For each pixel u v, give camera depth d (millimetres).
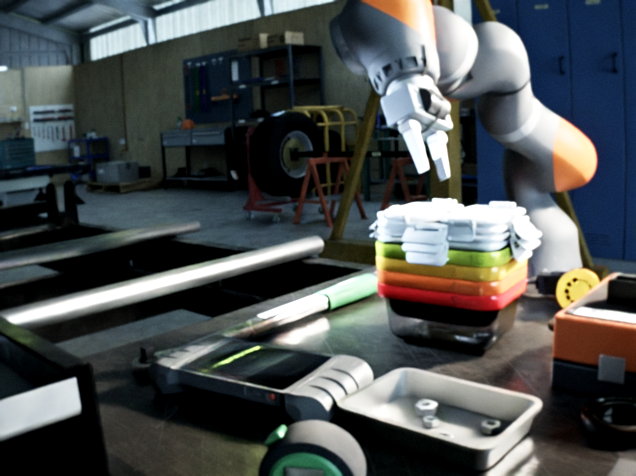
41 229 2147
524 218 787
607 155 3296
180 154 10417
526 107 1349
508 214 781
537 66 3485
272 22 8583
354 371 672
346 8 939
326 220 5534
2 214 2439
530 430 584
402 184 4963
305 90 8377
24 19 11646
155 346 876
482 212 821
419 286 802
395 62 883
